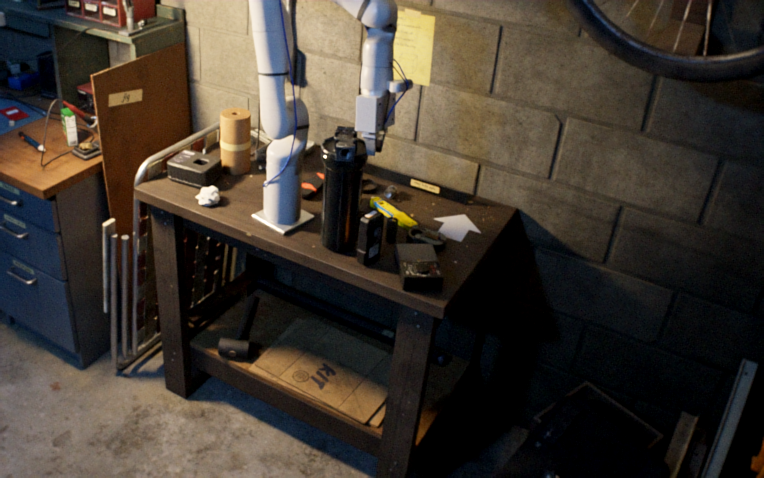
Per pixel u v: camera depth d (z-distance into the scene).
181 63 2.445
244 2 2.254
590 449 1.834
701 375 1.912
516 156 1.966
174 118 2.486
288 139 1.812
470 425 2.336
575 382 2.149
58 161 2.241
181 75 2.461
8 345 2.573
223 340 2.230
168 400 2.383
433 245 1.802
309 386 2.126
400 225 1.905
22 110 2.576
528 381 2.243
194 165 2.039
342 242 1.768
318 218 1.929
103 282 2.451
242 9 2.269
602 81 1.758
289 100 1.754
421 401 1.832
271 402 2.202
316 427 2.134
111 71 2.175
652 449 1.902
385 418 1.901
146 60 2.294
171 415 2.324
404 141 2.149
